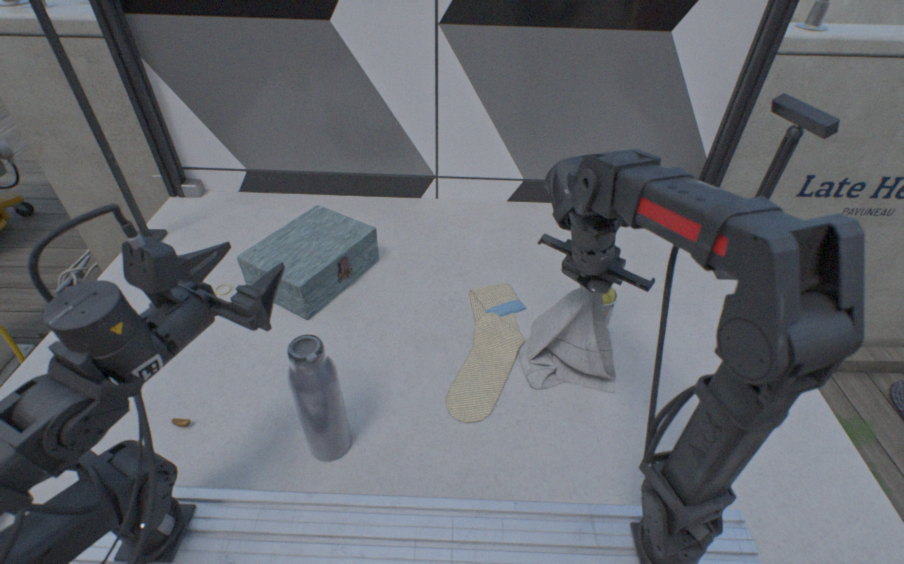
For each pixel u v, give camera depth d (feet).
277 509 2.122
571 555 2.009
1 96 4.297
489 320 3.068
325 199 4.262
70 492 1.670
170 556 1.953
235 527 2.061
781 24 3.218
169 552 1.964
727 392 1.393
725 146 3.774
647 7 3.286
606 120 3.801
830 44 4.002
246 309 1.723
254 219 4.008
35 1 2.682
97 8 3.273
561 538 2.058
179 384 2.763
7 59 4.094
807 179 4.822
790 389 1.265
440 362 2.925
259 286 1.838
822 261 1.279
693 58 3.487
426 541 2.050
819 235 1.188
